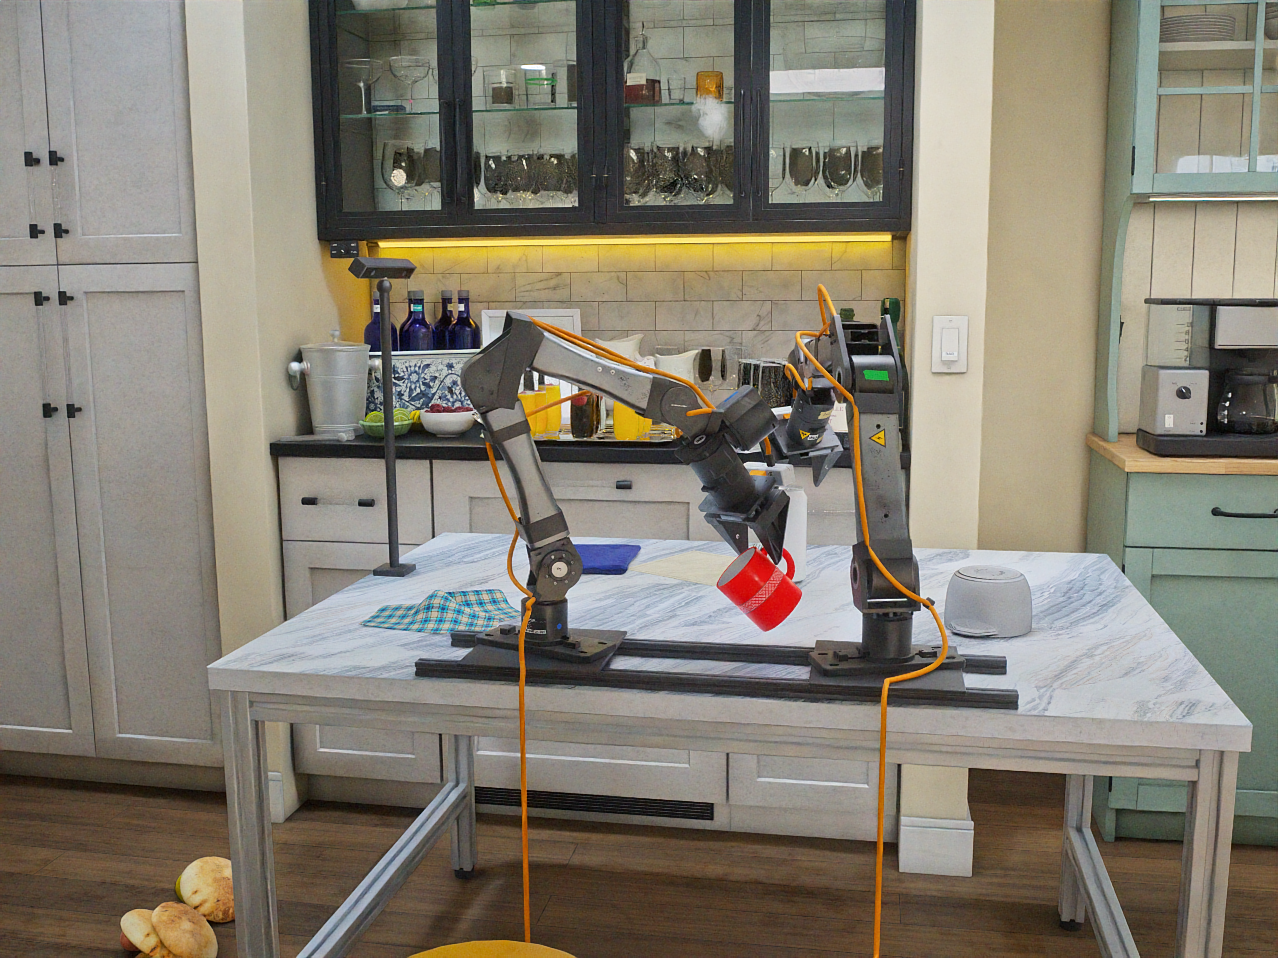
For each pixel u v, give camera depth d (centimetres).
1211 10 285.2
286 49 283.8
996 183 302.9
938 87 239.9
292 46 286.8
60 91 279.0
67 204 283.0
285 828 287.7
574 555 161.2
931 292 246.2
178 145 275.8
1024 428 310.6
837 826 280.4
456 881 261.6
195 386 284.0
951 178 242.1
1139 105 263.0
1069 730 144.2
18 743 308.2
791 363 197.8
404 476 278.0
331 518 282.9
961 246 243.8
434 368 306.5
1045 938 236.2
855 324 167.7
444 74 290.6
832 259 312.2
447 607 185.9
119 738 302.4
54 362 289.8
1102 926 198.1
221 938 238.1
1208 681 156.1
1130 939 193.9
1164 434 261.7
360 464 279.5
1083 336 304.6
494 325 312.0
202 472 287.0
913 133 274.2
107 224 282.6
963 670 160.8
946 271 245.0
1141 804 272.6
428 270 332.0
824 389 190.2
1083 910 237.6
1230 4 284.3
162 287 281.8
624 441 266.0
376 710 163.6
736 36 277.6
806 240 311.7
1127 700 149.3
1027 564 223.5
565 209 290.8
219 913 242.8
